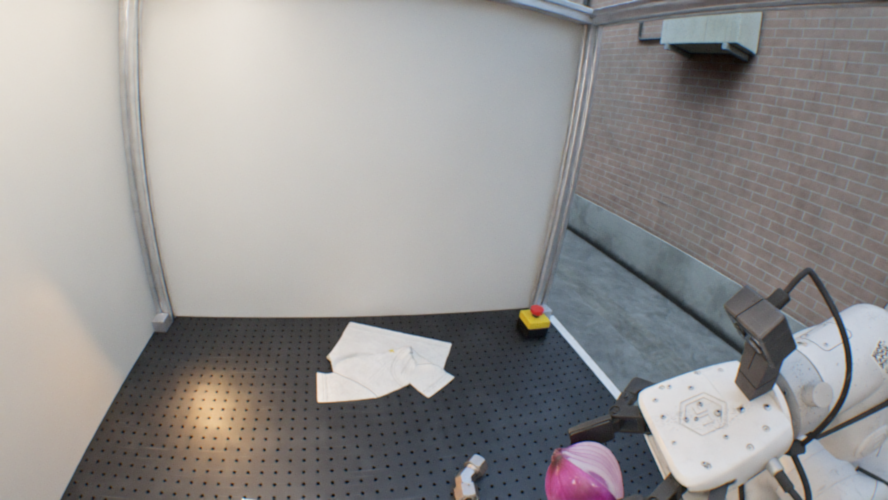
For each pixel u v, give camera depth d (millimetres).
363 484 548
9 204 345
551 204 1018
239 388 706
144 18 598
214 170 776
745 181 2237
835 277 1563
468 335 994
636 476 573
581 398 781
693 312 2716
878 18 1125
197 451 540
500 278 1080
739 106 2218
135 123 652
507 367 876
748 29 1879
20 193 366
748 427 189
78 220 516
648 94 3166
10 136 335
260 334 887
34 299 395
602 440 281
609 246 3839
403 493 540
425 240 974
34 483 326
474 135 888
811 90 1635
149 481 458
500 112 878
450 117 857
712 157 2525
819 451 255
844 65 1386
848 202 1476
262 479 522
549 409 751
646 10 611
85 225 538
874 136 1282
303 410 683
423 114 841
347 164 848
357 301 1002
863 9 1192
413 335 968
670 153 2972
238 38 676
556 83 877
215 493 475
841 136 1483
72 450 429
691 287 2752
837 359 176
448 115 854
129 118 650
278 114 765
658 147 3111
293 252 904
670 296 2983
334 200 876
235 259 874
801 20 1593
